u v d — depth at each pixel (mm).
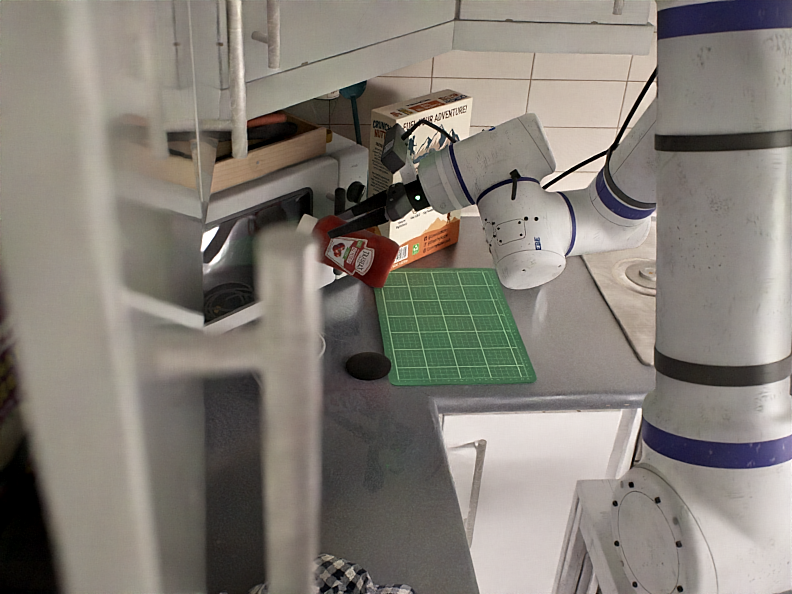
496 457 1475
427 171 1347
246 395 1351
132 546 173
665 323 884
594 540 1200
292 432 224
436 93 1653
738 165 803
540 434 1458
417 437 1292
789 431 856
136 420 160
